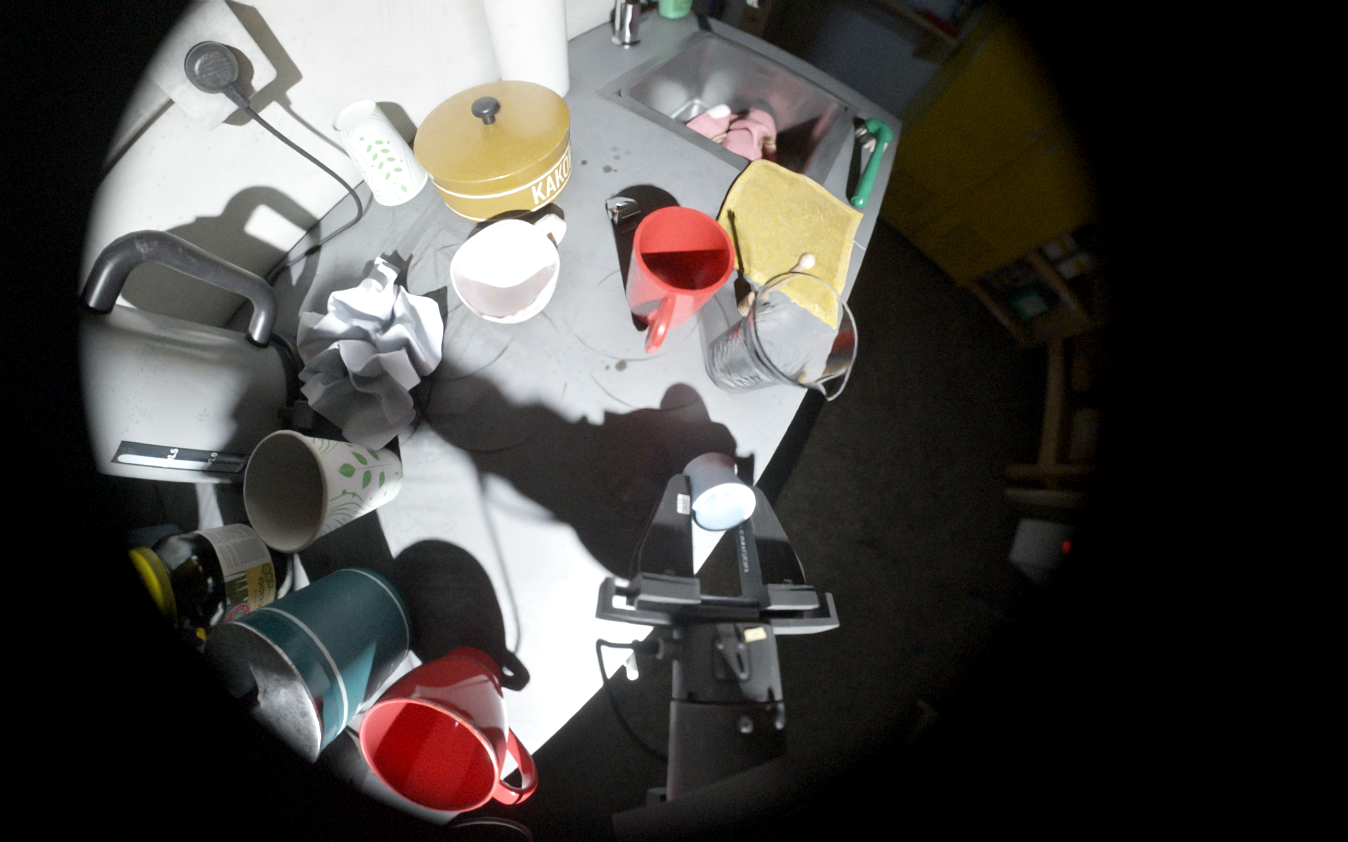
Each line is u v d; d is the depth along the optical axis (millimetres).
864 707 726
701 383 288
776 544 175
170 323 154
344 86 269
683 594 141
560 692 196
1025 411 1129
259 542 194
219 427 172
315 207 330
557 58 356
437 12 289
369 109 266
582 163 372
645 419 276
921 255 1409
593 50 468
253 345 228
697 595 141
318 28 207
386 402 243
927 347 1247
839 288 317
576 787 656
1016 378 1193
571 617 220
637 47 475
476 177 271
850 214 355
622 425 274
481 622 215
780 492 1045
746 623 134
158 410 127
